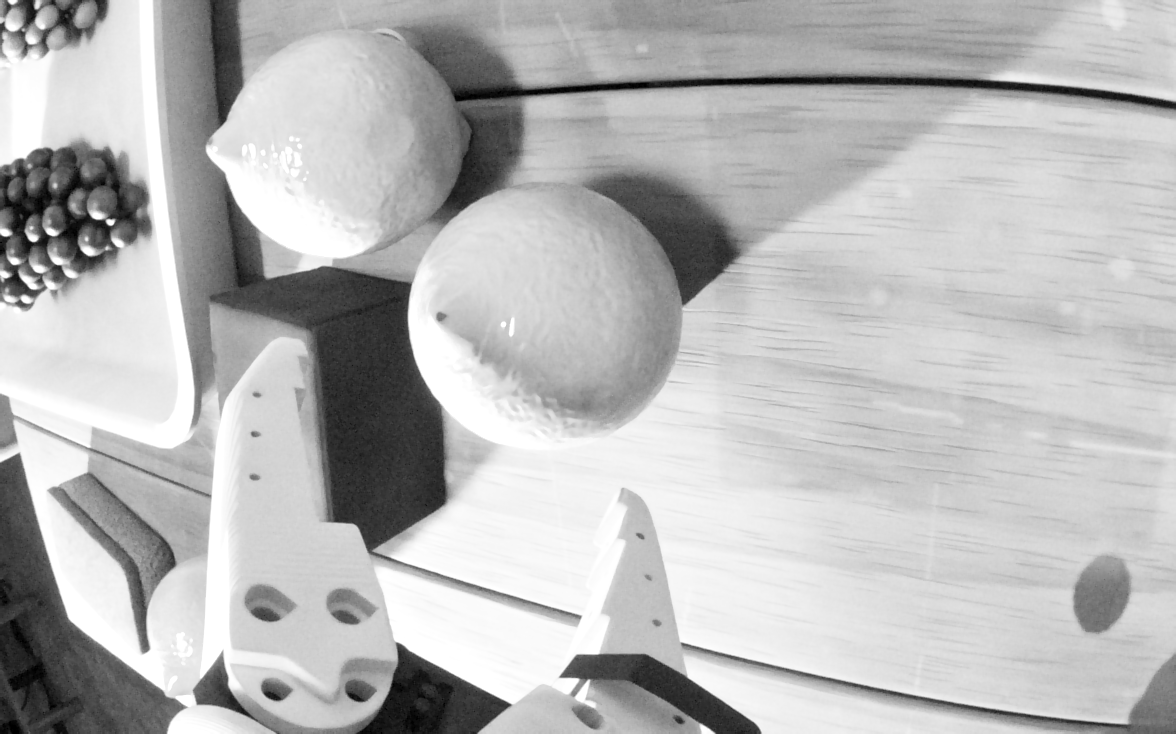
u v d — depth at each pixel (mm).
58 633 2988
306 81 212
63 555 471
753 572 255
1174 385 177
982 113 188
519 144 258
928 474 219
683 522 264
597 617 145
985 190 193
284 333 257
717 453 251
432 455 304
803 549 244
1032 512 206
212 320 277
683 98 228
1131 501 190
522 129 256
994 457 208
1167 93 160
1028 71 179
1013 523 209
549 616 304
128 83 354
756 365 238
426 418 298
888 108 200
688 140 230
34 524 2760
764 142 219
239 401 148
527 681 319
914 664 234
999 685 221
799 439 237
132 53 348
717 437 250
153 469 430
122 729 2889
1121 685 199
